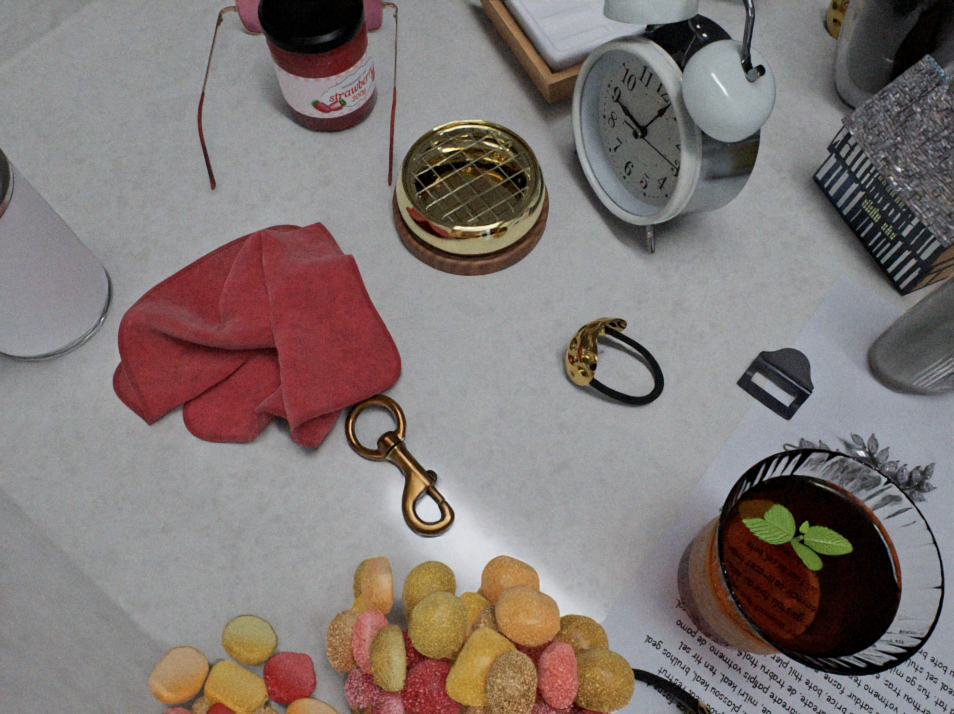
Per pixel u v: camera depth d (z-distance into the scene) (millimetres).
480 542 383
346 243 460
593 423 410
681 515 388
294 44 427
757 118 347
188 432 408
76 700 306
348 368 403
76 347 429
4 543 360
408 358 427
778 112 504
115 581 375
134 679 334
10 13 516
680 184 384
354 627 300
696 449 404
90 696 312
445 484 396
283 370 385
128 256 457
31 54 529
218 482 396
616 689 280
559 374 423
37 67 523
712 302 442
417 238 448
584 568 377
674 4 361
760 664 358
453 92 513
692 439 406
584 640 306
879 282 448
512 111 505
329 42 428
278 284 404
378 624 299
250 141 495
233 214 470
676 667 357
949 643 361
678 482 396
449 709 284
